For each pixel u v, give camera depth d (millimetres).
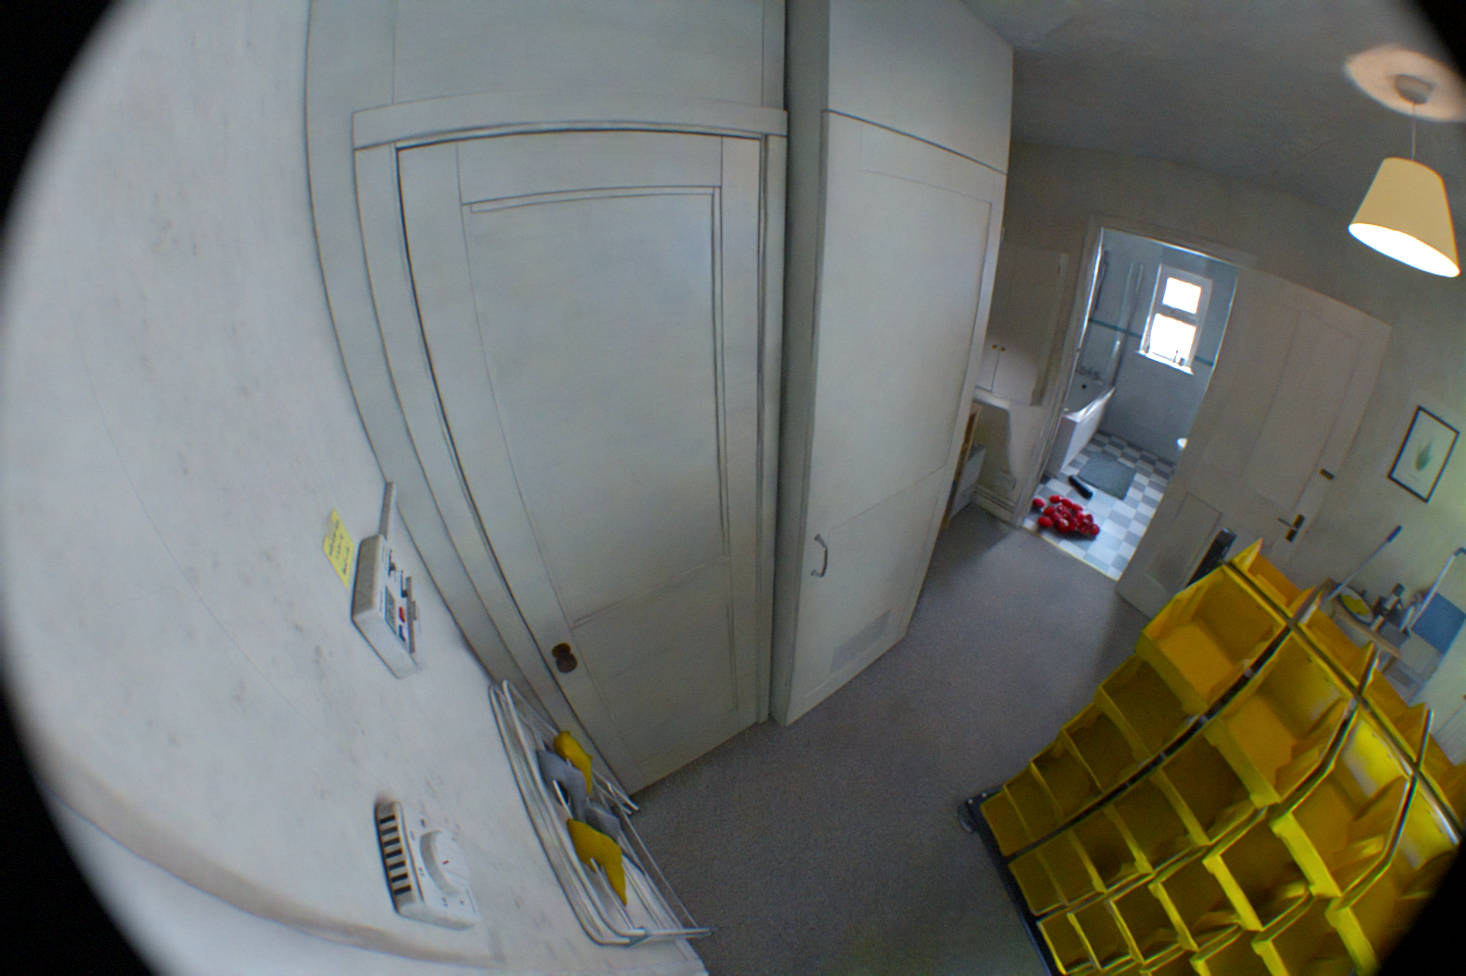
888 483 1300
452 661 578
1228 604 630
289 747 132
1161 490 3231
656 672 1177
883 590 1633
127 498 67
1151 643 612
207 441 140
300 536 245
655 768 1397
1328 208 776
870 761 1542
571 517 821
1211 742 448
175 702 64
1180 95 727
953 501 2726
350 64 280
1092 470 3491
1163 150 1264
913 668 1937
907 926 952
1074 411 4332
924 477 1439
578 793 718
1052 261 2011
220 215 145
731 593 1218
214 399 151
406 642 351
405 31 303
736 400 945
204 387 140
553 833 587
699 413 913
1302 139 514
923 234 948
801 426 1007
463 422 612
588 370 727
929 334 1124
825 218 759
